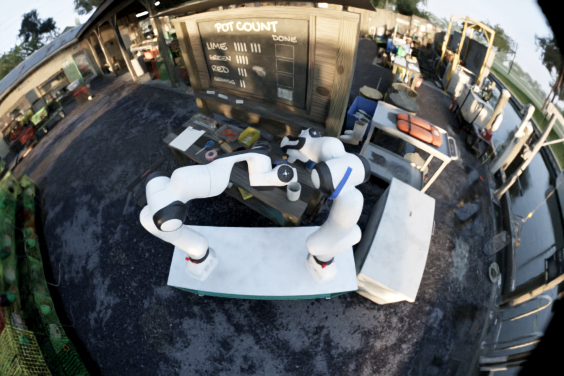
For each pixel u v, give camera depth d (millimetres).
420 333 944
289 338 1239
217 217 2077
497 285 773
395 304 1219
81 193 2563
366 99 2801
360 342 1088
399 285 931
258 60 1138
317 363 1049
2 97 4075
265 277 1005
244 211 2089
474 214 1478
